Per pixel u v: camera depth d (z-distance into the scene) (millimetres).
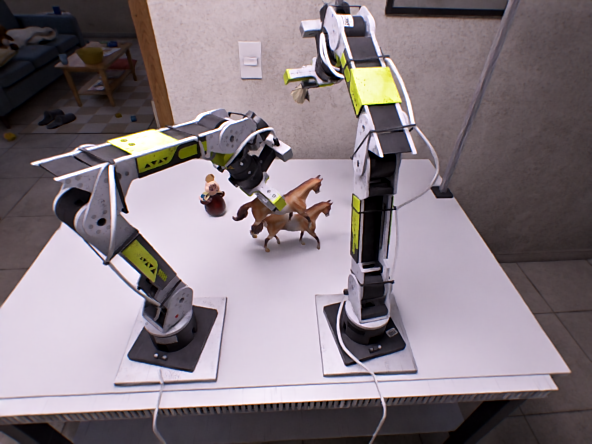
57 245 945
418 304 835
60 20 3949
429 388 683
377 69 561
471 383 694
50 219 2144
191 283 860
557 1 1107
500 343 762
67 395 650
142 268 531
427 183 1245
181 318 679
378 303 712
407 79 1234
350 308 706
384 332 741
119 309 796
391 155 557
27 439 815
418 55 1182
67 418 648
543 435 1300
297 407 680
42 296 816
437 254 968
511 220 1764
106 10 5306
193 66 1143
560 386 1446
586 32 1178
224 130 560
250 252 950
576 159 1539
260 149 1370
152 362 677
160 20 1048
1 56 2979
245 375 688
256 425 1087
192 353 690
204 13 1046
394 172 570
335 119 1312
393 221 1073
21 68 3110
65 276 864
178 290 632
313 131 1337
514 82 1275
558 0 1105
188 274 882
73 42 3954
